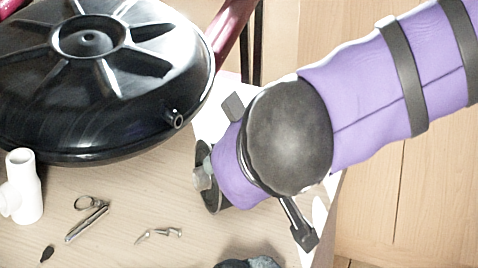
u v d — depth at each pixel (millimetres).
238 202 771
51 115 1051
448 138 1921
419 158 1968
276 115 616
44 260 968
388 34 619
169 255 982
